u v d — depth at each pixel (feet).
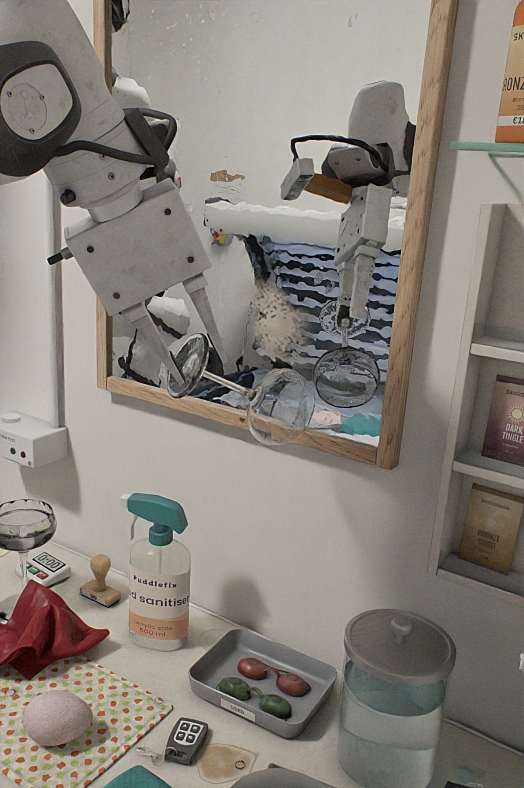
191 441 3.626
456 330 2.772
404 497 3.049
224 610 3.756
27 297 4.050
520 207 2.536
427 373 2.873
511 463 2.701
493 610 2.944
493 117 2.539
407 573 3.121
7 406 4.359
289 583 3.485
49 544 4.320
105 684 3.192
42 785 2.675
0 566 4.065
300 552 3.408
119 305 2.380
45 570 3.946
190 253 2.353
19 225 3.957
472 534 2.858
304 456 3.277
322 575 3.368
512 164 2.539
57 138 1.869
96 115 2.039
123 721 2.992
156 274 2.359
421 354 2.869
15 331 4.169
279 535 3.454
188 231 2.316
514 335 2.641
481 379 2.742
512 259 2.588
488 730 3.077
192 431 3.608
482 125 2.564
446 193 2.681
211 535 3.692
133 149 2.141
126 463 3.913
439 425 2.894
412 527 3.059
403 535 3.091
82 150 2.046
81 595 3.842
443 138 2.645
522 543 2.796
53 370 3.984
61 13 1.927
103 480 4.042
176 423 3.654
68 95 1.894
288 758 2.876
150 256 2.325
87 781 2.701
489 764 2.913
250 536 3.553
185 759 2.804
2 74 1.731
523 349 2.513
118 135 2.088
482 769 2.887
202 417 3.553
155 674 3.291
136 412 3.789
